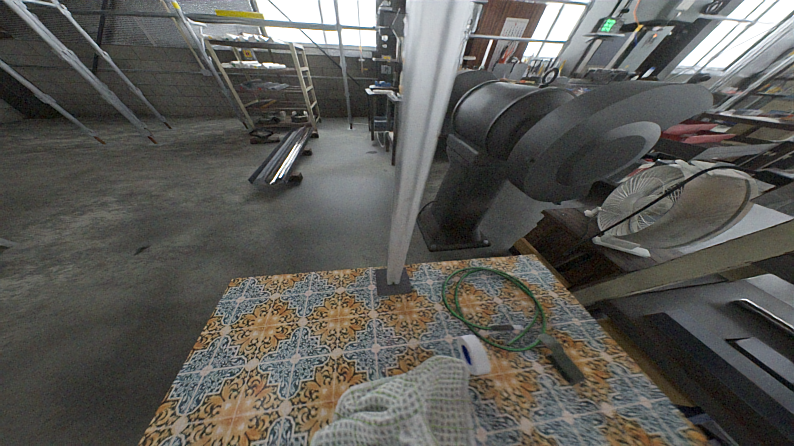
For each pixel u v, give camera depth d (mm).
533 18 2840
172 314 879
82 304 899
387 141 2475
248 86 2573
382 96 2477
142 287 975
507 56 2936
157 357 753
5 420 612
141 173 1888
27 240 1183
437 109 102
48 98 1998
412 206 168
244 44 2230
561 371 261
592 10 2845
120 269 1050
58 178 1758
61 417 621
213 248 1188
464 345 259
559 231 966
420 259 1182
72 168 1915
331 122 3732
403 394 201
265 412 222
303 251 1197
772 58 4338
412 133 112
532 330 302
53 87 3166
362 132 3278
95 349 766
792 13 3722
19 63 2900
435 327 300
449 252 1235
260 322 297
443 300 332
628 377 260
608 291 533
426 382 211
